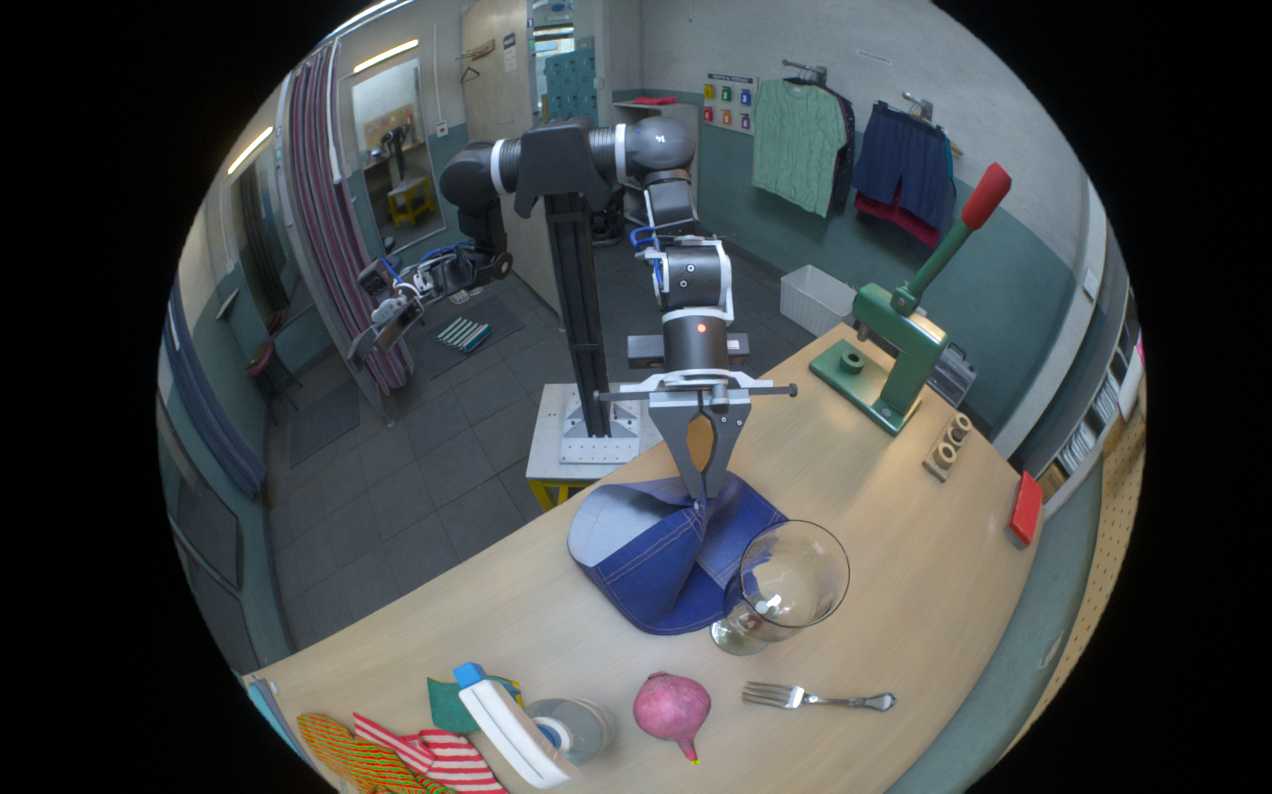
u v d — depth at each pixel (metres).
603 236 2.620
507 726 0.150
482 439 1.645
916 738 0.244
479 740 0.285
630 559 0.361
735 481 0.448
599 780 0.266
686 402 0.346
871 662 0.337
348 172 1.449
